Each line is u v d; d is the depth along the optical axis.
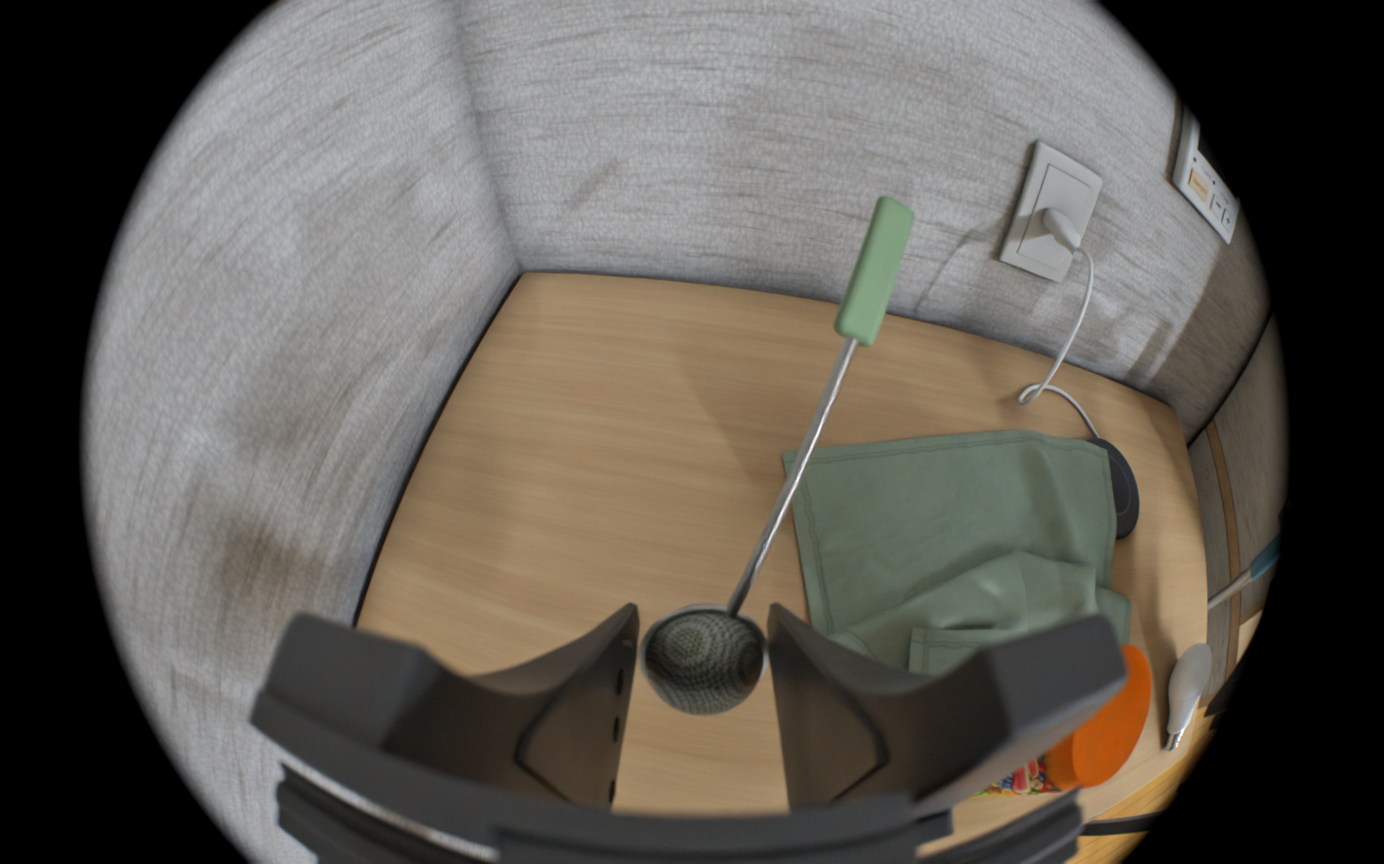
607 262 0.418
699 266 0.403
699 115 0.282
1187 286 0.211
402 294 0.286
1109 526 0.252
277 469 0.195
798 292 0.404
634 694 0.237
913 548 0.272
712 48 0.232
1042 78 0.160
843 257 0.361
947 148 0.250
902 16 0.172
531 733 0.056
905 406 0.330
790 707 0.104
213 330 0.130
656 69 0.253
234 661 0.141
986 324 0.370
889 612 0.243
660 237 0.384
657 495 0.300
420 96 0.224
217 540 0.144
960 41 0.171
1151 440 0.302
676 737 0.223
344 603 0.257
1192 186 0.117
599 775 0.088
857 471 0.302
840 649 0.091
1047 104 0.177
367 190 0.218
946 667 0.215
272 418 0.187
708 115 0.280
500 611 0.262
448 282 0.337
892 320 0.377
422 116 0.237
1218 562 0.234
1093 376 0.345
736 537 0.284
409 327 0.302
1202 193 0.110
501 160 0.333
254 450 0.175
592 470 0.311
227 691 0.126
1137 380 0.339
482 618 0.260
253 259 0.146
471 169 0.319
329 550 0.244
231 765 0.099
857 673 0.076
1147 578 0.232
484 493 0.304
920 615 0.240
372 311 0.259
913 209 0.303
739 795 0.203
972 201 0.278
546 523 0.292
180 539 0.113
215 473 0.144
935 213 0.299
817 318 0.378
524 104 0.285
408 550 0.282
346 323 0.237
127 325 0.061
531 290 0.410
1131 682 0.101
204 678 0.109
